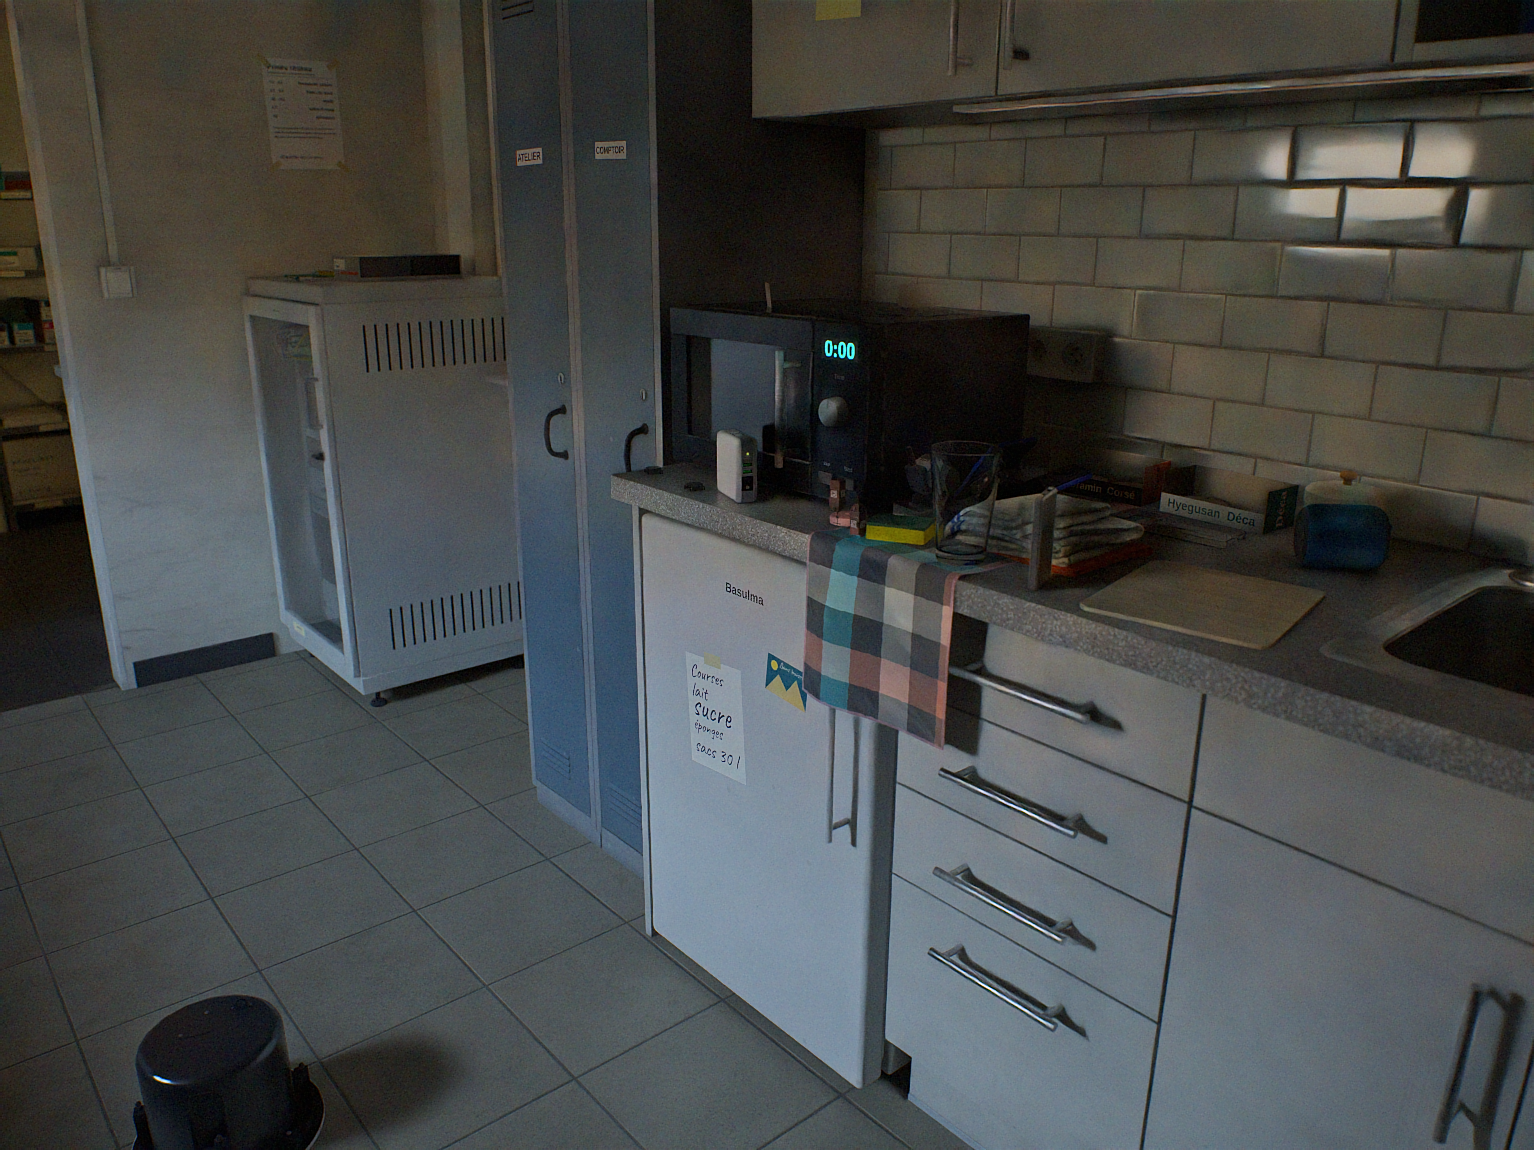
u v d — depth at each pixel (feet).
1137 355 5.786
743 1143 5.424
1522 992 3.164
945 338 5.319
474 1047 6.045
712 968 6.409
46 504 16.180
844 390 5.172
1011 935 4.665
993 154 6.222
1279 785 3.631
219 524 10.839
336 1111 5.580
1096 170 5.765
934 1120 5.573
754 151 6.392
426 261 9.874
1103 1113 4.458
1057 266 6.049
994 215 6.294
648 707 6.402
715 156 6.226
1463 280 4.577
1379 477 4.990
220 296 10.384
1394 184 4.712
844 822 5.210
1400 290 4.770
